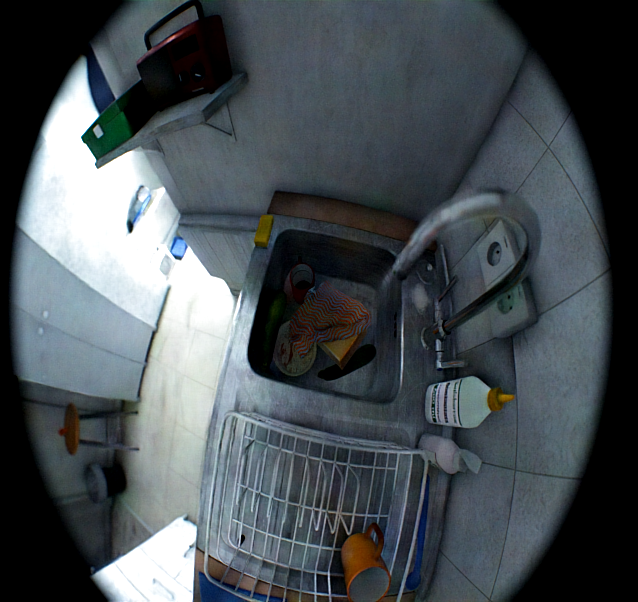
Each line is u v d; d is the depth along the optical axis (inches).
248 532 11.18
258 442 13.19
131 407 43.84
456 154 12.78
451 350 14.61
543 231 5.53
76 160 18.18
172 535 24.73
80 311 22.92
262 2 6.54
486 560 4.44
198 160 19.59
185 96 9.41
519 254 7.56
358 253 21.48
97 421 32.30
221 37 7.25
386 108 12.24
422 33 6.41
